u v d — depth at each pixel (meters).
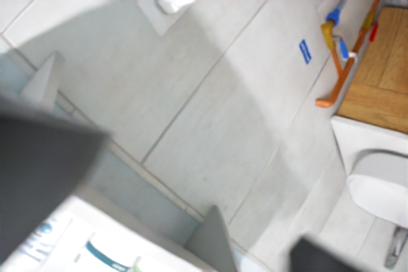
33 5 0.345
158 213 0.589
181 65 0.537
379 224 1.068
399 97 0.875
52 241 0.332
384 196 1.015
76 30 0.398
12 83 0.359
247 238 0.812
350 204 1.182
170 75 0.527
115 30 0.439
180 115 0.561
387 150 0.881
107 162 0.491
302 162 0.912
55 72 0.351
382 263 0.976
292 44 0.741
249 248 0.833
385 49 1.006
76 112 0.430
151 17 0.466
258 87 0.689
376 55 1.014
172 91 0.538
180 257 0.371
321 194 1.078
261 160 0.762
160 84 0.518
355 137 0.944
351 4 0.935
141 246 0.311
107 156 0.488
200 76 0.571
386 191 1.012
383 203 1.010
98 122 0.459
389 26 1.055
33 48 0.363
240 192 0.736
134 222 0.425
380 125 0.862
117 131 0.485
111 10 0.425
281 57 0.722
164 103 0.533
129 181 0.528
